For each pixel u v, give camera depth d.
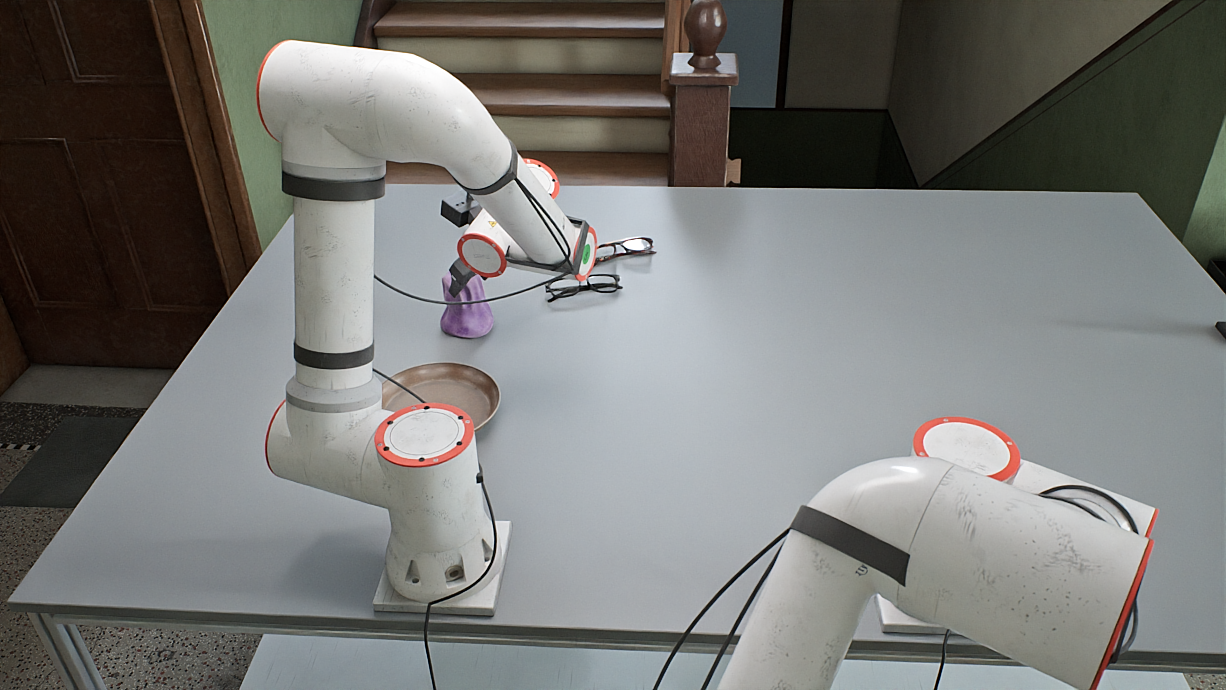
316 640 2.017
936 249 1.966
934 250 1.962
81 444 2.907
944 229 2.036
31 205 2.923
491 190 1.143
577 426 1.522
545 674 1.936
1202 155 2.334
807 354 1.670
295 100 1.048
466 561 1.203
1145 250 1.945
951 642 1.166
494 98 3.291
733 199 2.173
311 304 1.130
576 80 3.423
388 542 1.242
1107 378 1.595
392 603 1.215
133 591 1.259
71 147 2.799
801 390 1.586
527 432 1.512
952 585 0.684
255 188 2.653
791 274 1.895
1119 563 0.645
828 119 6.439
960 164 4.525
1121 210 2.092
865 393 1.576
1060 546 0.660
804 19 6.106
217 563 1.297
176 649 2.286
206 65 2.383
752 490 1.393
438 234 2.065
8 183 2.888
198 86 2.423
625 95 3.288
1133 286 1.832
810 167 6.638
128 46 2.613
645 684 1.912
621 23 3.378
